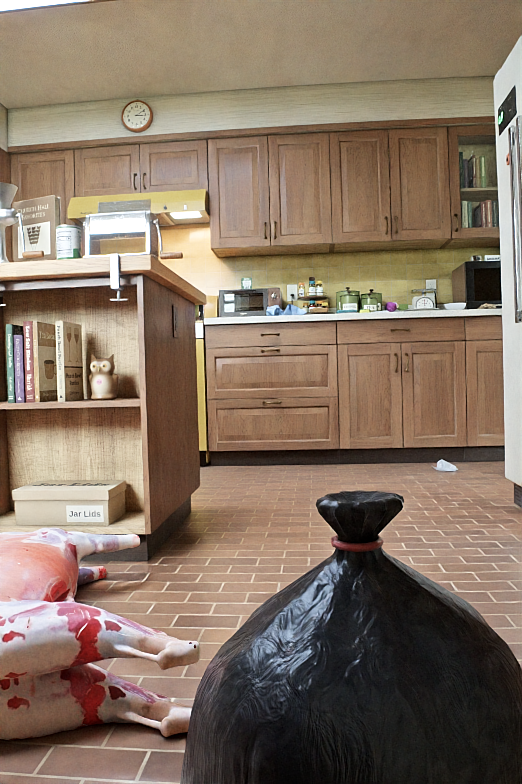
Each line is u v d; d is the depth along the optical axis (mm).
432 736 442
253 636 518
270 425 3720
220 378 3743
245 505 2643
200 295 2483
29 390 1850
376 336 3651
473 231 3858
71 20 3079
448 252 4180
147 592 1592
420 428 3643
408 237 3895
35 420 2064
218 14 3084
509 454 2398
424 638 499
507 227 2338
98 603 1518
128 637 963
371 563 545
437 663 486
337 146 3920
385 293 4224
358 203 3918
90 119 4031
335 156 3923
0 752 893
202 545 2031
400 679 461
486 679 485
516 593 1497
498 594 1496
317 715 443
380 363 3654
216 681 506
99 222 1770
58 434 2058
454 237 3869
